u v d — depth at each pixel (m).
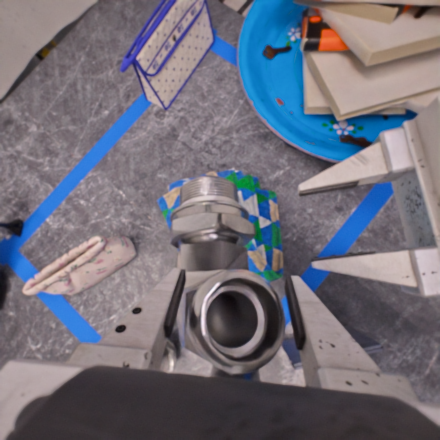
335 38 0.337
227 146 0.430
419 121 0.128
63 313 0.415
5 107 0.493
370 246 0.380
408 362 0.351
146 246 0.418
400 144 0.131
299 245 0.392
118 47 0.487
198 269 0.142
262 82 0.428
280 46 0.445
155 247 0.416
